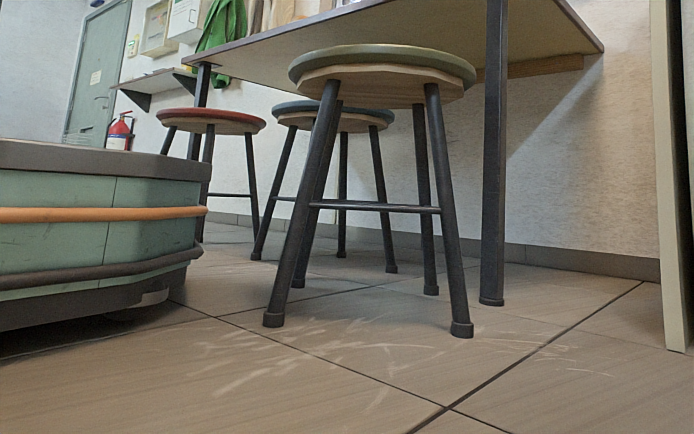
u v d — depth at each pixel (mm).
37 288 425
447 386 402
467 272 1043
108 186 479
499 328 592
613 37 1180
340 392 378
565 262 1152
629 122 1120
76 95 3928
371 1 962
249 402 353
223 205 2188
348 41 1198
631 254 1068
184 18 2530
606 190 1126
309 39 1197
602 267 1097
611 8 1197
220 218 2175
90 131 3648
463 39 1140
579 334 585
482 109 1387
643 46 1131
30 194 423
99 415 326
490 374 434
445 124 1463
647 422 359
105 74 3562
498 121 767
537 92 1285
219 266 965
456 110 1446
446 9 965
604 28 1198
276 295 560
